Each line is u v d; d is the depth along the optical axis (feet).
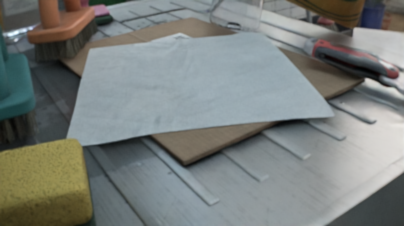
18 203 0.755
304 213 0.887
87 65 1.659
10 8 7.122
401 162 1.008
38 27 1.718
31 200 0.761
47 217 0.784
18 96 1.152
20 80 1.258
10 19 7.198
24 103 1.142
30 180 0.803
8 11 7.121
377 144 1.105
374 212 0.962
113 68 1.612
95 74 1.568
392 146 1.091
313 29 1.993
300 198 0.932
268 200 0.933
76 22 1.730
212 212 0.908
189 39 1.876
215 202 0.931
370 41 2.895
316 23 5.853
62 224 0.803
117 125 1.224
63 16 1.885
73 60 1.733
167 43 1.842
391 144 1.100
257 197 0.945
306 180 0.989
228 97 1.336
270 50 1.701
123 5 2.643
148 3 2.689
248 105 1.281
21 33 2.163
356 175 0.992
